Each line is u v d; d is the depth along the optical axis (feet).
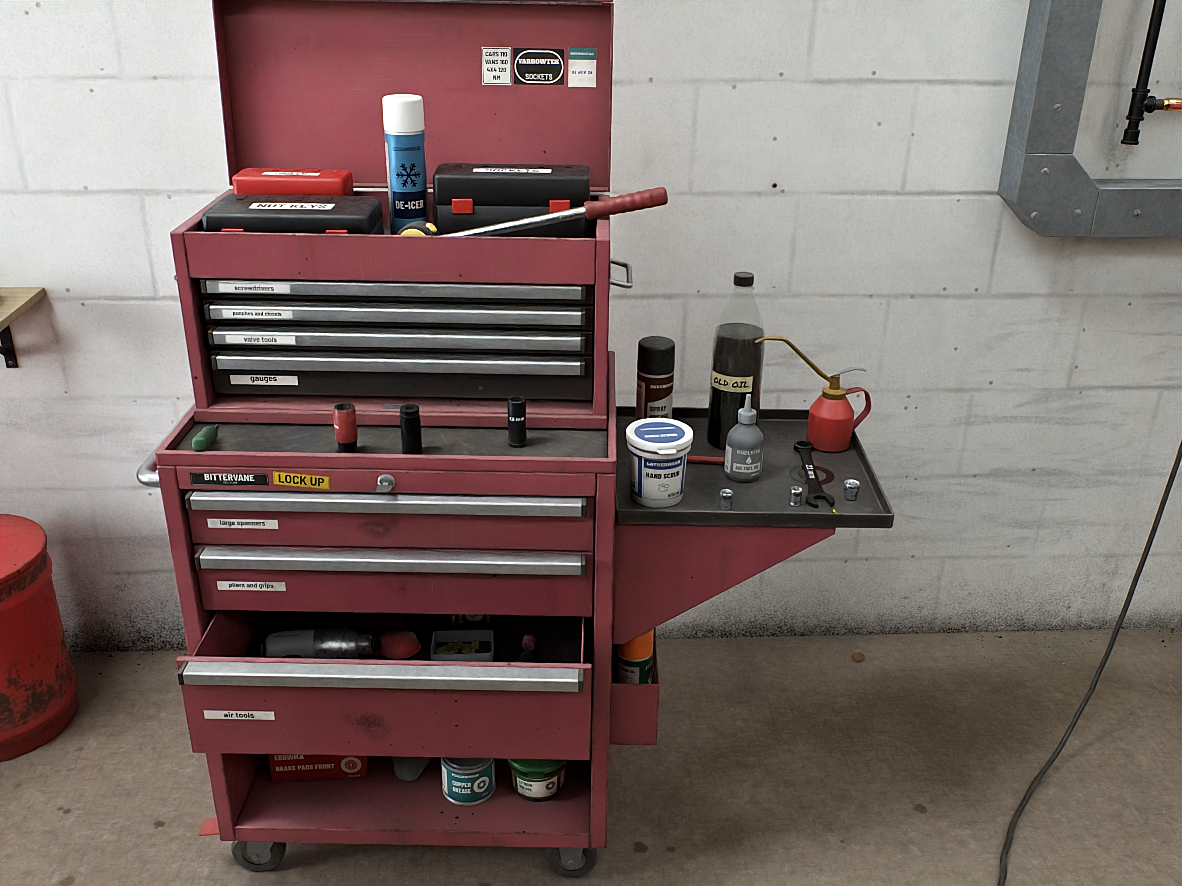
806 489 6.196
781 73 7.425
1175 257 8.140
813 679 8.864
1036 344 8.370
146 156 7.415
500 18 6.290
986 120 7.637
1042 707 8.592
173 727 8.240
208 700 5.754
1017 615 9.422
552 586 5.939
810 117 7.559
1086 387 8.547
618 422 6.968
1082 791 7.773
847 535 8.988
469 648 6.657
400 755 5.894
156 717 8.338
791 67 7.412
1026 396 8.550
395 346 5.867
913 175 7.769
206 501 5.631
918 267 8.058
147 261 7.714
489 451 5.768
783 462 6.496
